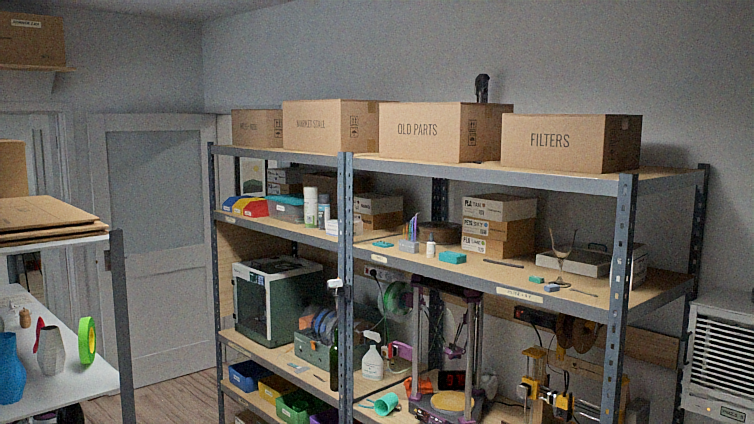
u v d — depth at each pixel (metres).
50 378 1.601
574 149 1.843
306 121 2.784
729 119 1.948
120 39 4.109
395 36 3.025
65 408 1.834
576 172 1.845
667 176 1.762
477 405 2.515
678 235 2.110
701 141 2.019
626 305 1.671
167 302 4.470
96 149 3.986
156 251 4.350
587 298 1.791
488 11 2.597
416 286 2.458
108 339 4.201
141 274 4.299
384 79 3.117
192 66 4.491
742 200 1.946
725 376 1.800
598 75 2.263
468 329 2.292
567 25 2.333
